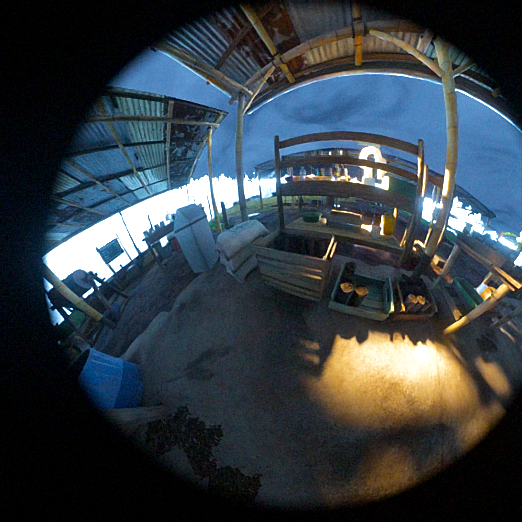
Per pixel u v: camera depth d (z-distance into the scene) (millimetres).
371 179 675
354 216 1251
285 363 344
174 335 233
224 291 747
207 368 186
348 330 490
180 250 1121
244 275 863
